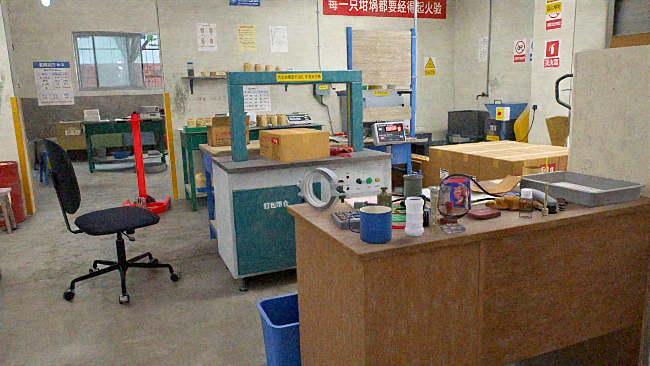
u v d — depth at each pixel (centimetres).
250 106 559.9
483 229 139.9
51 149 261.3
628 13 425.7
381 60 359.6
